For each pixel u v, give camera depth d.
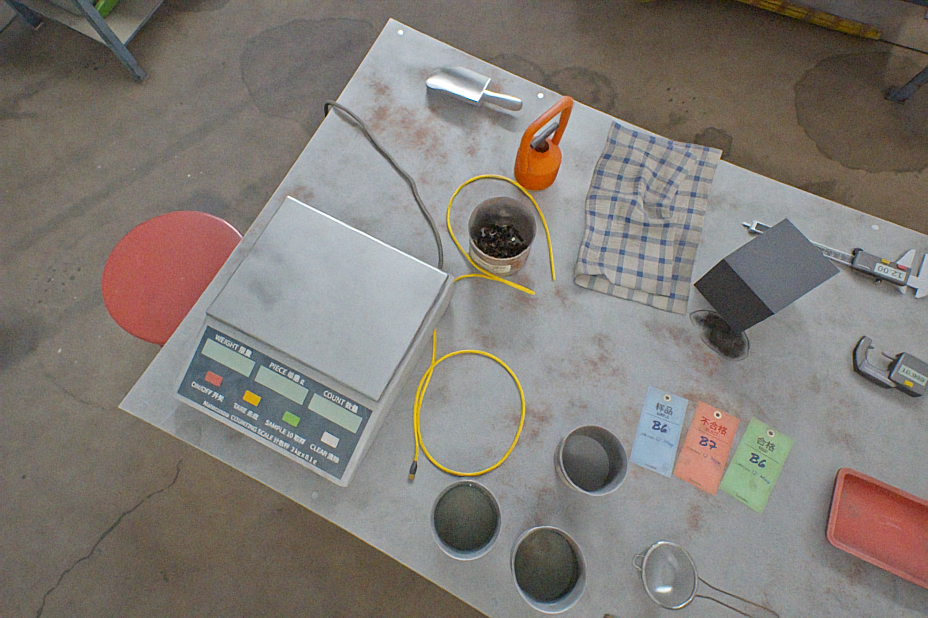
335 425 0.785
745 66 1.967
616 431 0.844
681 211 0.949
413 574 1.503
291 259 0.819
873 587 0.791
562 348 0.881
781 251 0.812
